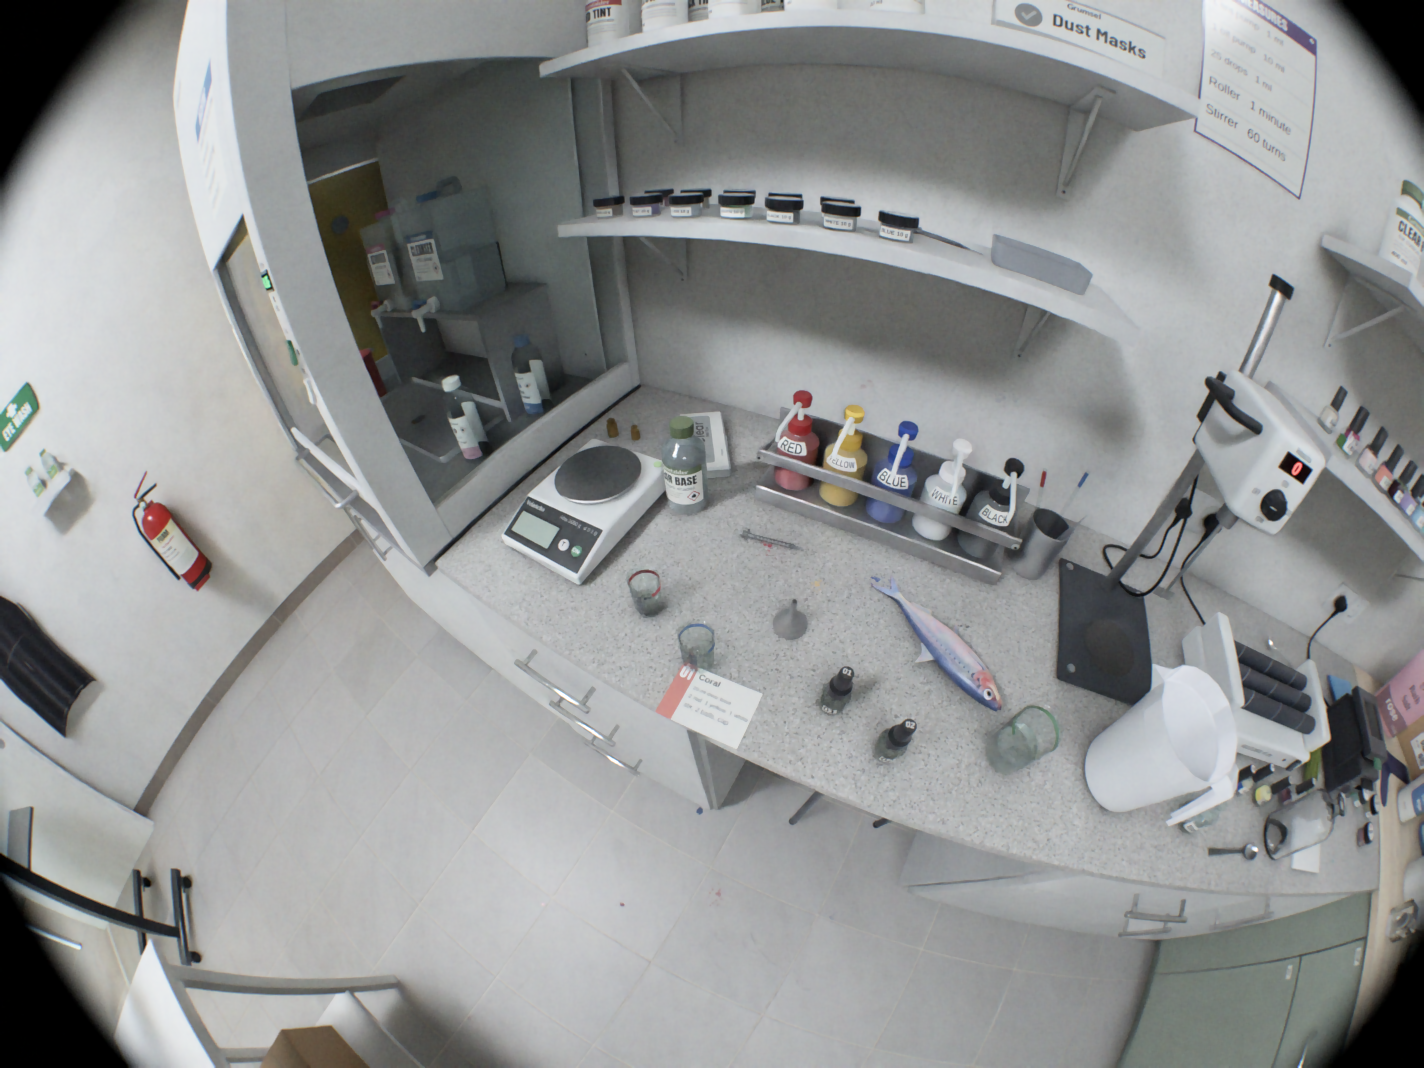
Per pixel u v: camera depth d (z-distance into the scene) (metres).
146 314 0.547
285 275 0.293
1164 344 0.445
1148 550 0.656
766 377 0.877
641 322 0.923
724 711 0.498
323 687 1.318
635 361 0.982
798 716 0.494
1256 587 0.521
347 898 0.790
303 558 1.575
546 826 1.097
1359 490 0.184
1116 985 0.556
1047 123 0.347
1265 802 0.264
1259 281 0.279
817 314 0.736
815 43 0.324
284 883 0.736
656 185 0.683
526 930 0.863
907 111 0.433
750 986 0.791
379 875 0.881
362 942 0.699
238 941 0.474
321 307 0.354
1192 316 0.390
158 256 0.496
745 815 1.149
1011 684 0.503
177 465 0.869
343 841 0.926
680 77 0.505
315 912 0.710
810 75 0.447
